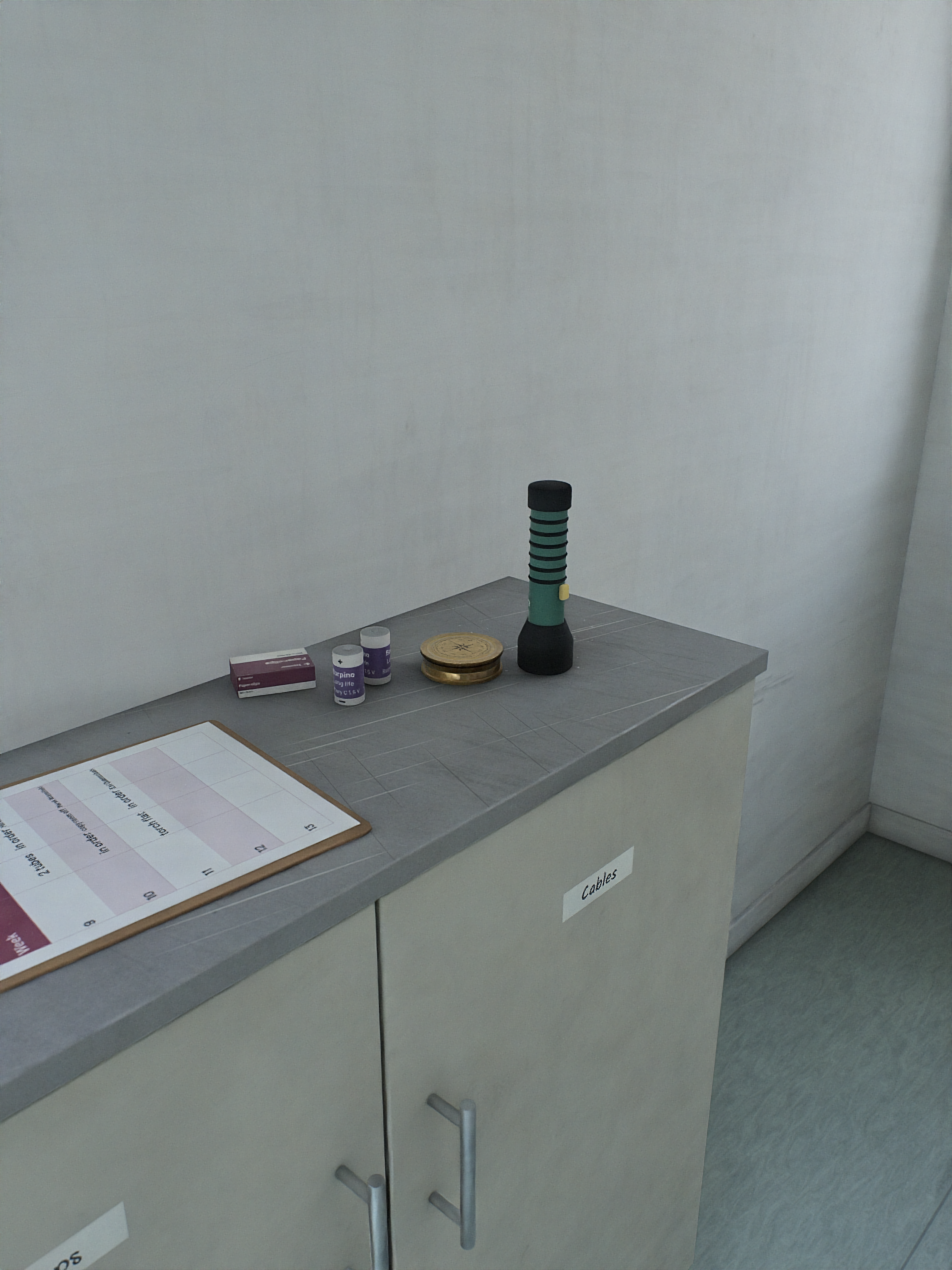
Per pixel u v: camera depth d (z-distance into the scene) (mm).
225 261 880
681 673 994
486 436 1169
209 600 953
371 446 1049
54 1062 545
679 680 979
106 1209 604
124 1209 614
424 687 962
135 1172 613
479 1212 916
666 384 1401
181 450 894
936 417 2094
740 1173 1565
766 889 2101
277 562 999
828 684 2071
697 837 1048
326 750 849
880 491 2021
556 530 947
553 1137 982
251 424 939
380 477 1068
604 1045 1012
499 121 1066
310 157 915
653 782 953
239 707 921
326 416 998
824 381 1735
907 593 2228
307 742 862
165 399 872
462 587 1202
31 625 835
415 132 992
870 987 1941
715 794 1053
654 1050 1099
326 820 745
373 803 774
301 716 906
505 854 809
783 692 1924
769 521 1716
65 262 784
